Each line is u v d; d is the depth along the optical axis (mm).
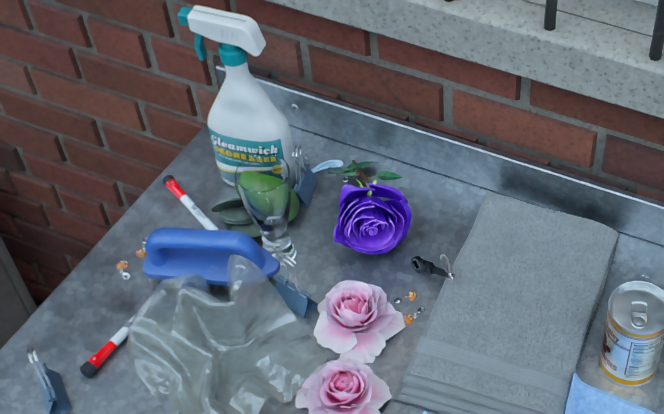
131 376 1144
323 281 1252
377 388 1144
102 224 1883
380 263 1277
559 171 1310
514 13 1155
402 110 1378
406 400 1134
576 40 1129
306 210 1330
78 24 1493
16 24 1550
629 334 1102
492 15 1150
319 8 1225
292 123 1431
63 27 1512
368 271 1268
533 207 1321
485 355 1169
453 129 1367
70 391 1126
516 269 1259
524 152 1347
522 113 1291
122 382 1138
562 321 1208
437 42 1193
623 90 1140
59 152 1764
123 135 1655
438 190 1370
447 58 1270
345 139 1413
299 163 1300
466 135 1361
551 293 1236
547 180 1320
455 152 1348
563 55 1136
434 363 1154
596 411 1149
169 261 1213
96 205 1846
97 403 1118
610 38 1135
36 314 1192
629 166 1285
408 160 1395
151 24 1433
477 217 1307
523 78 1256
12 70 1643
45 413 1105
